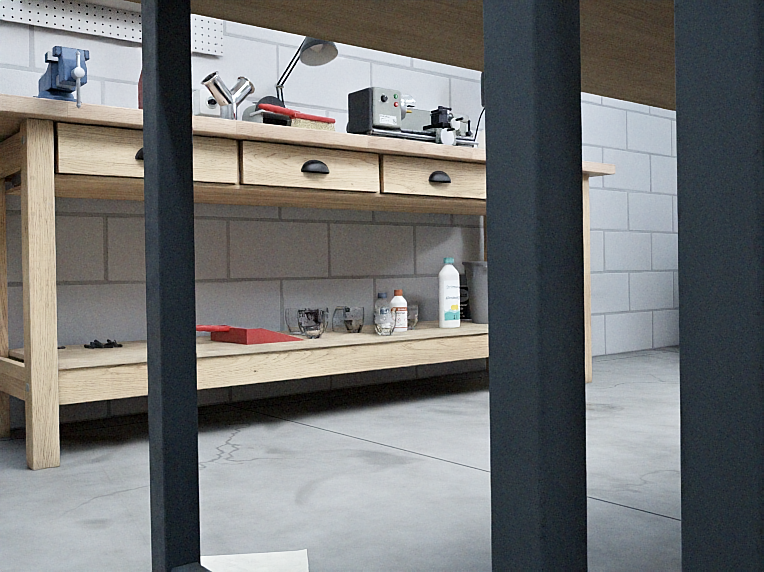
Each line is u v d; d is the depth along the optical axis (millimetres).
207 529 1478
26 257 1958
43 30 2528
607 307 4339
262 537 1429
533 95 427
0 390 2349
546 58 430
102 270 2644
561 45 438
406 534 1434
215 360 2271
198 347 2370
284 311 3076
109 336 2656
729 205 342
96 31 2607
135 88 2714
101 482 1826
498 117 447
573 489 443
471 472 1867
